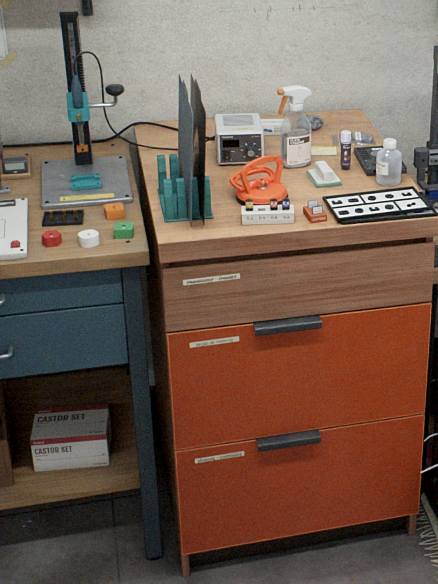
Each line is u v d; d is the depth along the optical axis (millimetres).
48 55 2725
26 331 2362
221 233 2310
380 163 2548
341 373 2552
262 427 2552
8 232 2332
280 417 2555
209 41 2835
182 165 2424
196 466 2544
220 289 2351
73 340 2407
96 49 2755
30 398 3000
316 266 2400
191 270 2309
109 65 2783
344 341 2514
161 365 2712
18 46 2693
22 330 2358
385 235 2415
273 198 2361
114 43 2762
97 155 2761
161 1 2751
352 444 2659
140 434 2570
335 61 2968
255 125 2631
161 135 2771
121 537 2821
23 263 2255
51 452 2715
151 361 3215
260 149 2618
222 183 2534
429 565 2793
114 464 2774
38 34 2695
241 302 2382
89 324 2401
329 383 2554
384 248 2433
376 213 2401
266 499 2654
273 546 2795
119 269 2363
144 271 3076
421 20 2991
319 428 2605
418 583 2736
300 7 2869
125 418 2945
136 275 2380
